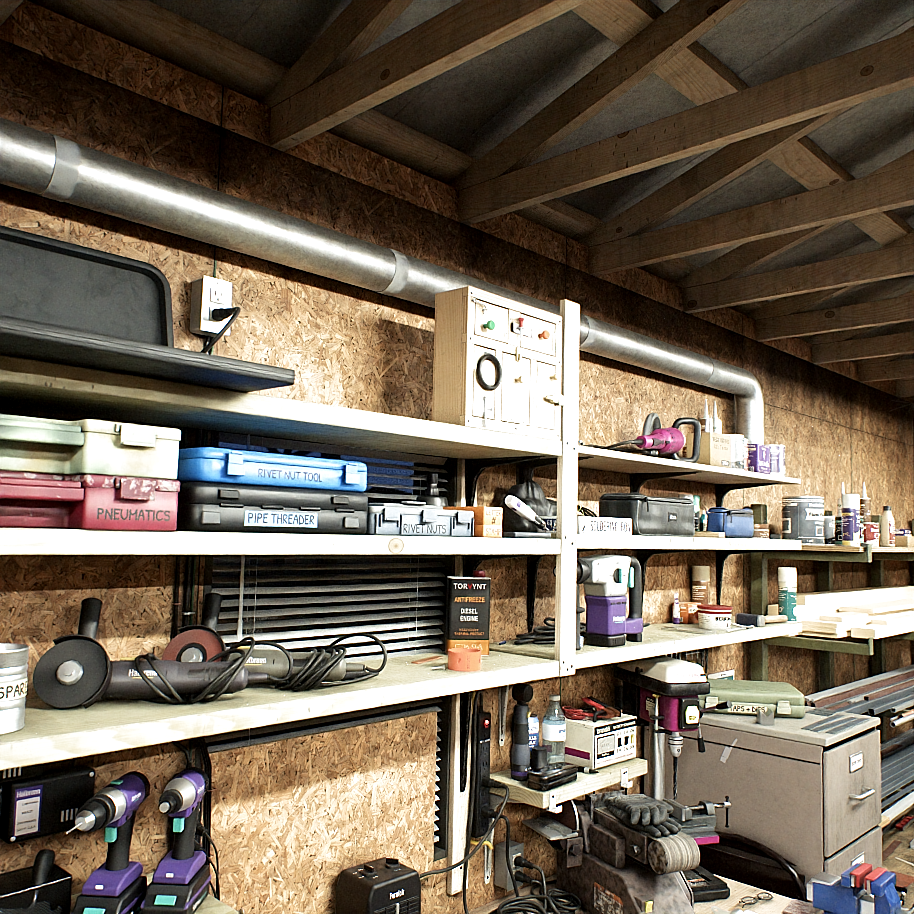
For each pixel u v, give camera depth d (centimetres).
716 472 277.7
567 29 199.3
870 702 369.0
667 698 249.7
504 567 243.4
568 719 248.8
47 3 161.5
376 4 168.9
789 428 388.3
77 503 129.7
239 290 184.8
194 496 143.5
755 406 338.3
